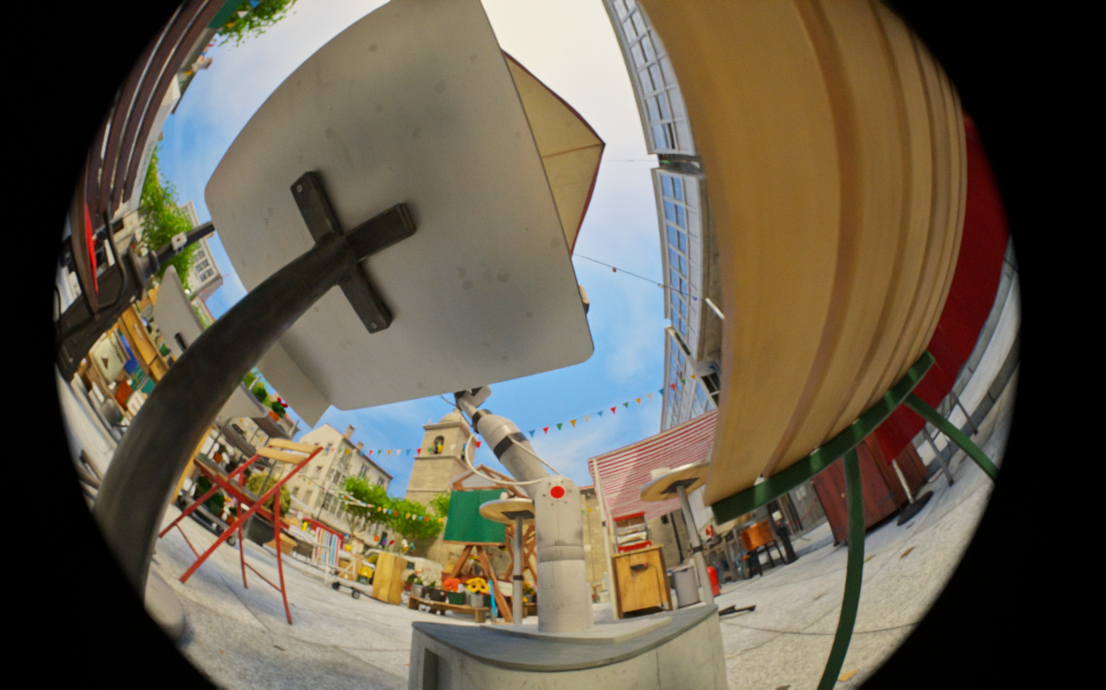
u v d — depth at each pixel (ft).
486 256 1.113
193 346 0.327
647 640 0.527
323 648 0.860
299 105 0.632
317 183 0.844
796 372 0.286
